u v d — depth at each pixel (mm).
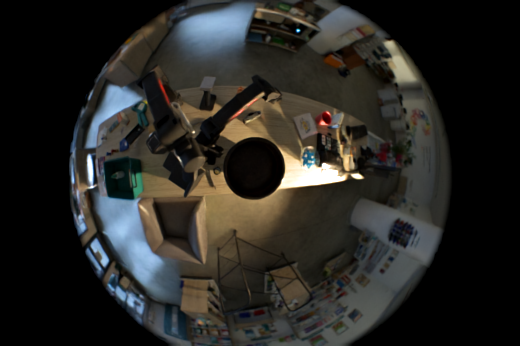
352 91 2115
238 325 1511
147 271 1321
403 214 1211
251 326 1549
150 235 778
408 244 700
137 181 459
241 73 1389
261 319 2024
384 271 1928
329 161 790
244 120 617
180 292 1655
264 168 571
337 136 895
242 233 1832
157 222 895
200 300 1137
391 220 1420
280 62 1500
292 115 744
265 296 2467
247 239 1879
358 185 2618
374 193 3189
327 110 825
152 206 891
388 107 2385
